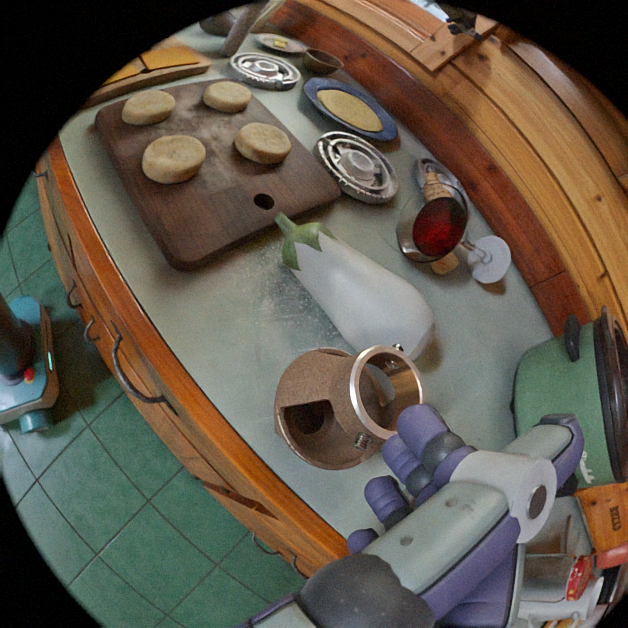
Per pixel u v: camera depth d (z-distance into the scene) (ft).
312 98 1.279
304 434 0.827
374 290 0.874
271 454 0.826
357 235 1.223
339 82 1.488
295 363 0.696
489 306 1.628
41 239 2.571
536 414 1.268
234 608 2.860
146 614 2.230
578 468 1.113
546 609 1.017
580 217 1.567
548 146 1.410
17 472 1.882
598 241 1.564
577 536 1.771
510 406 1.489
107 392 2.882
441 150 1.812
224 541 3.134
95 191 0.687
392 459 0.382
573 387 1.131
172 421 1.427
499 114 1.462
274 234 1.016
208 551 2.989
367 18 1.289
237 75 1.103
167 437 2.119
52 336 2.575
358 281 0.880
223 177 0.890
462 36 1.126
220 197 0.868
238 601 2.925
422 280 1.360
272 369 0.895
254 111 1.045
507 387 1.525
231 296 0.882
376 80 1.668
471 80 1.399
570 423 0.209
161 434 2.363
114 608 2.021
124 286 0.711
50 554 1.800
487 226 1.956
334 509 0.873
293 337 0.957
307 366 0.669
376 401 0.819
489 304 1.635
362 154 1.308
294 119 1.249
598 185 1.345
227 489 1.634
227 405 0.799
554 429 0.208
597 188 1.362
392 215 1.386
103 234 0.693
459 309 1.455
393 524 0.363
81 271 1.105
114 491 2.620
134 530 2.600
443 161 1.858
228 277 0.891
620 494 1.542
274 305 0.950
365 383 0.829
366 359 0.579
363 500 0.931
